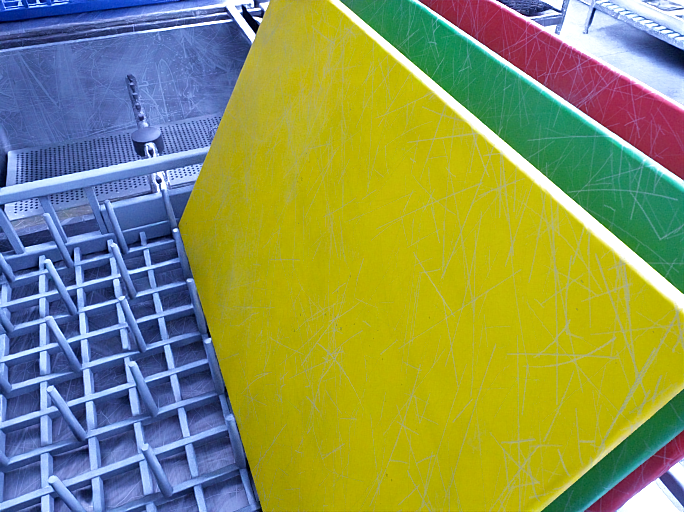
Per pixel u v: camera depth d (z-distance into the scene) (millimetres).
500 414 235
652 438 230
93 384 475
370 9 442
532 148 298
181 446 425
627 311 197
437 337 270
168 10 1158
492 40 396
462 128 275
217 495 413
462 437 249
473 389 248
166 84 1195
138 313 543
